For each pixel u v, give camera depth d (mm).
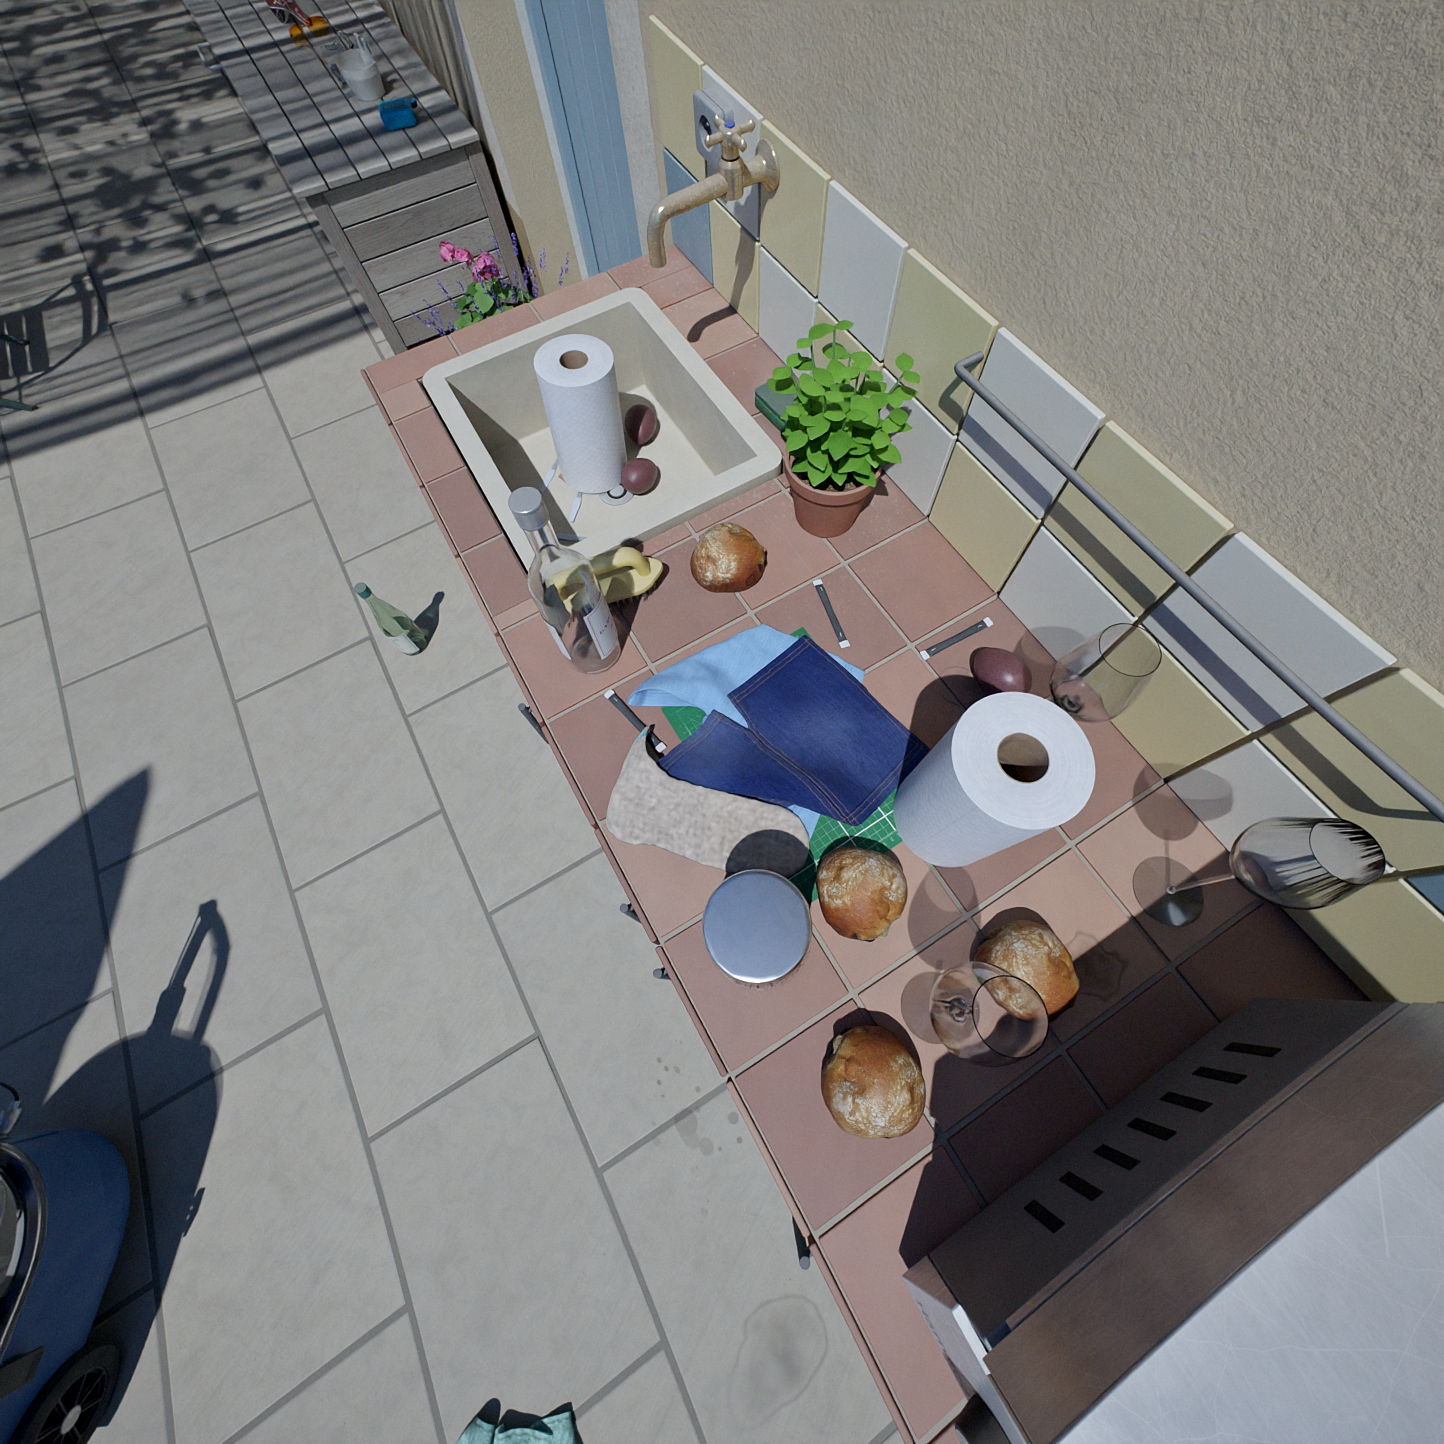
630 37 1047
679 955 729
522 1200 1367
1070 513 714
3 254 2689
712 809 766
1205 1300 386
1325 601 538
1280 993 697
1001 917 735
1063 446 679
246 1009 1533
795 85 781
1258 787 674
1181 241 506
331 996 1538
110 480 2208
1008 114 576
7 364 2437
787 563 936
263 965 1571
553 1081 1453
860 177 758
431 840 1682
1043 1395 393
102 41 3322
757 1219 1343
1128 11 473
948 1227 624
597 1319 1289
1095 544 705
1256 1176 448
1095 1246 476
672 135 1053
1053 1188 573
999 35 554
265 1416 1260
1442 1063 450
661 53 973
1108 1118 625
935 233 703
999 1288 497
